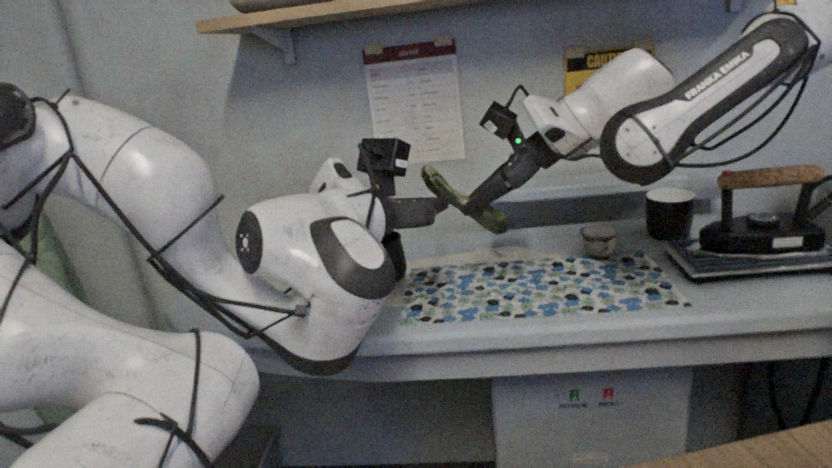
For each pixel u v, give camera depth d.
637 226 1.113
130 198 0.499
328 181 0.667
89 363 0.417
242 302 0.537
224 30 0.992
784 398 1.213
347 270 0.519
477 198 0.818
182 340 0.464
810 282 0.803
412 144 1.255
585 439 0.956
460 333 0.796
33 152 0.476
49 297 0.418
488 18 1.147
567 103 0.738
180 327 0.924
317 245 0.535
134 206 0.503
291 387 1.536
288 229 0.539
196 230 0.543
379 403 1.530
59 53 1.201
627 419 0.934
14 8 1.079
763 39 0.574
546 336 0.781
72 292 1.034
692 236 1.028
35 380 0.398
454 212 1.308
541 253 1.036
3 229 0.468
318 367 0.579
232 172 1.320
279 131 1.273
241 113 1.265
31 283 0.418
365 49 1.188
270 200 0.565
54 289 0.431
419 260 1.077
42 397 0.417
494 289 0.911
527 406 0.941
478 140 1.241
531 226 1.304
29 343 0.386
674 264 0.922
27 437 1.028
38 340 0.390
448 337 0.797
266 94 1.244
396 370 0.845
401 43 1.180
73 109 0.505
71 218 1.203
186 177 0.520
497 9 1.139
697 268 0.832
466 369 0.834
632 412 0.928
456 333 0.797
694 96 0.596
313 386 1.528
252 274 0.546
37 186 0.504
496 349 0.799
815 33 0.561
